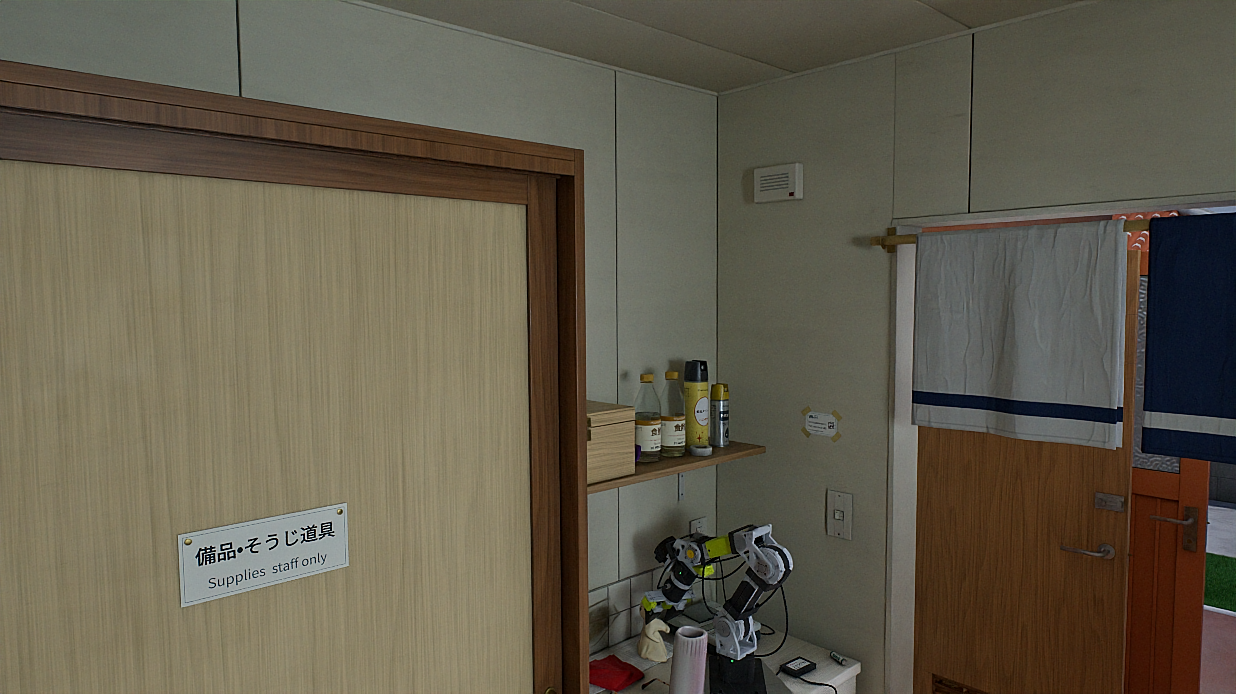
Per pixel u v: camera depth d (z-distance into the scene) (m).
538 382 1.222
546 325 1.228
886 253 1.890
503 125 1.761
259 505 0.952
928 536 2.872
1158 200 1.475
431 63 1.633
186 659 0.904
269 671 0.969
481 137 1.082
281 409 0.964
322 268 0.991
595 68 1.936
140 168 0.845
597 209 1.961
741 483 2.258
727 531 2.306
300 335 0.976
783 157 2.094
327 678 1.020
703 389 2.047
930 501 2.860
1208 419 1.398
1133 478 3.046
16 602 0.794
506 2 1.532
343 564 1.026
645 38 1.755
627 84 2.011
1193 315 1.406
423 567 1.108
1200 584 2.897
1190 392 1.415
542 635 1.251
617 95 1.989
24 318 0.788
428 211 1.088
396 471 1.073
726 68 1.995
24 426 0.792
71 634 0.827
